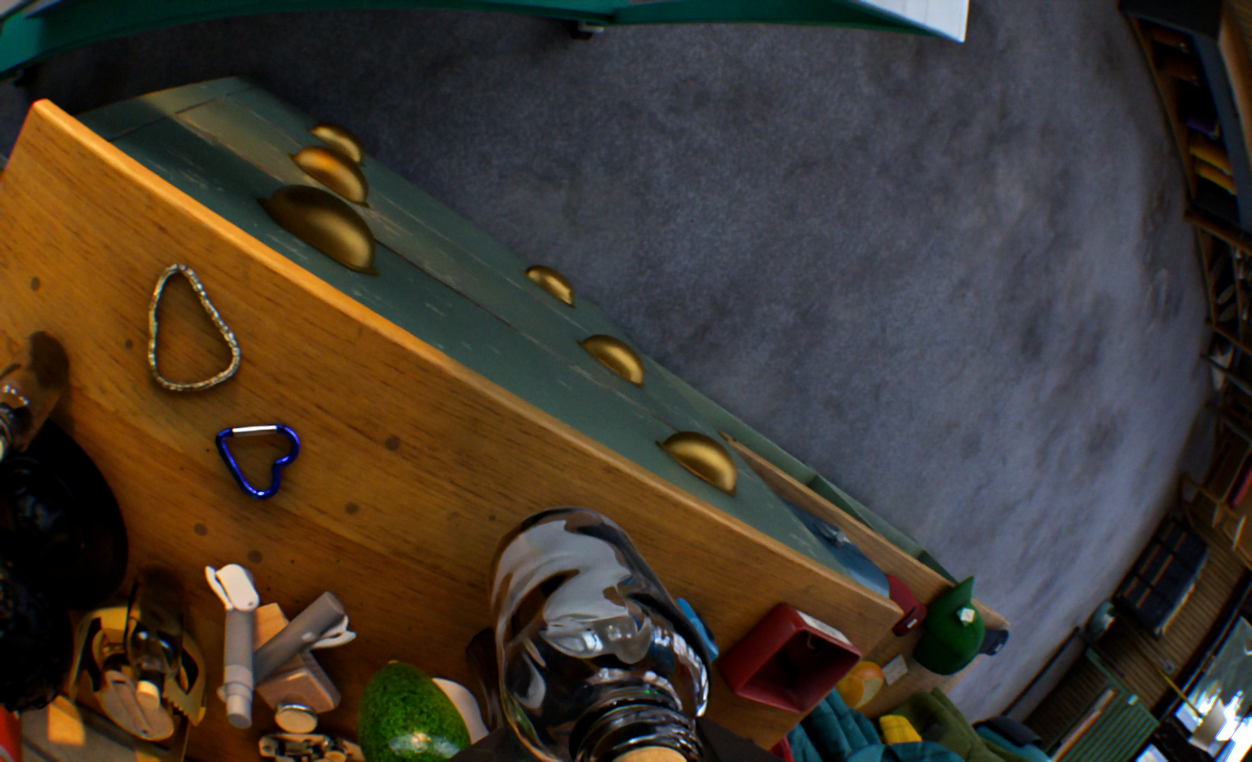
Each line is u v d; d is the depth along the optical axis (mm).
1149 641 3382
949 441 1930
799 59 1269
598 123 1195
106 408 296
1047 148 1615
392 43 1005
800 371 1598
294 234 407
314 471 361
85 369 282
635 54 1161
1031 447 2148
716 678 568
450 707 372
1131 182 1835
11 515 267
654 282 1370
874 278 1566
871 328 1626
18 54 530
